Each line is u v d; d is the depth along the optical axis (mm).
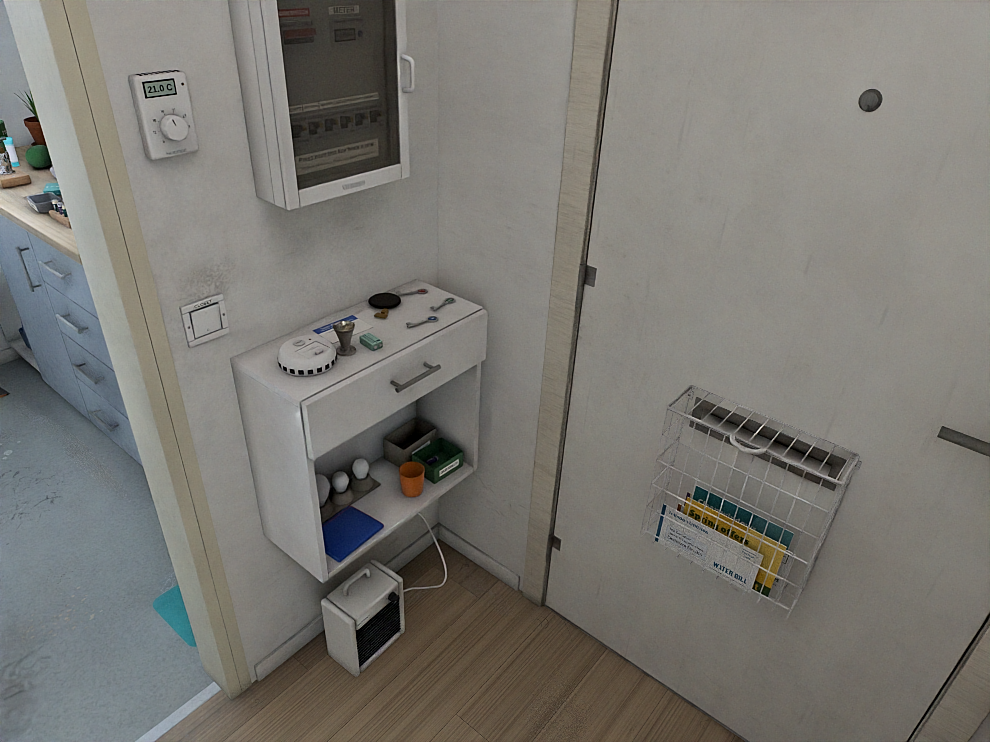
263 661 1806
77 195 1104
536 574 2004
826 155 1094
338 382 1328
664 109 1232
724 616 1620
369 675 1851
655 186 1301
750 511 1455
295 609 1844
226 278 1306
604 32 1232
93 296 1242
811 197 1133
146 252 1164
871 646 1397
